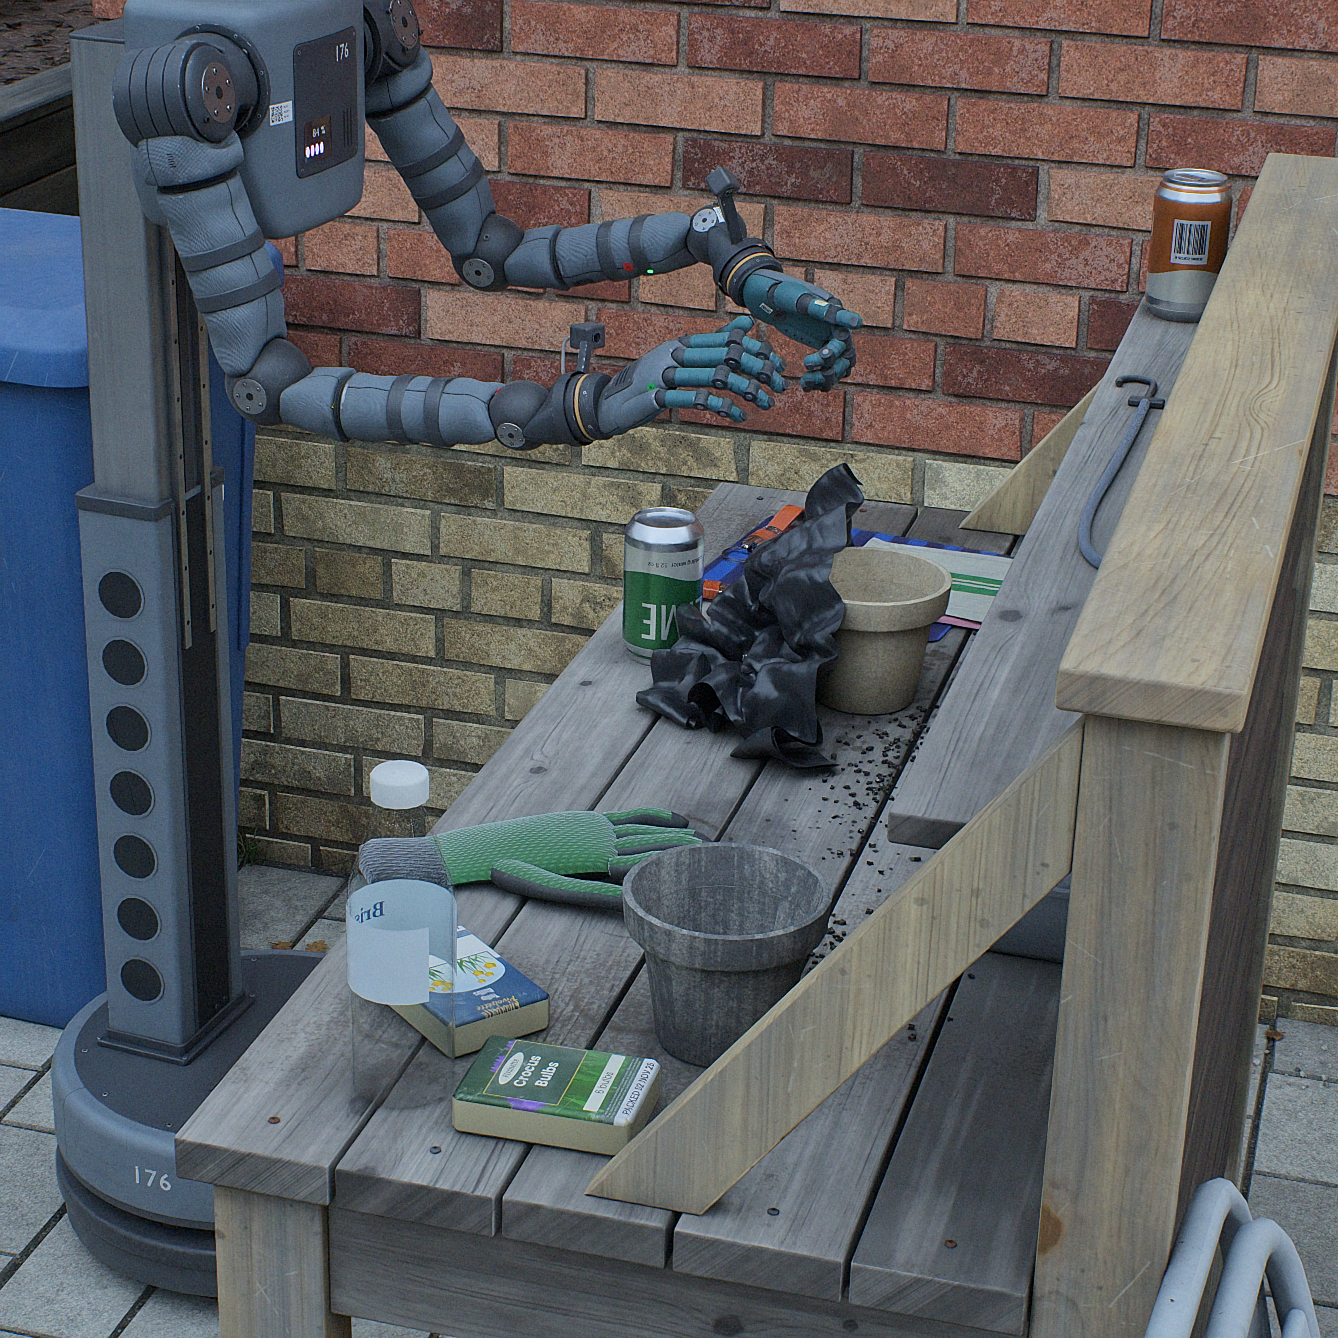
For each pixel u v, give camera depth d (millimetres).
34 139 7017
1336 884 3531
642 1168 1575
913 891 1462
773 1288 1561
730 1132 1549
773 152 3381
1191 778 1390
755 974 1686
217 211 2483
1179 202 2355
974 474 3462
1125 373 2254
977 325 3389
